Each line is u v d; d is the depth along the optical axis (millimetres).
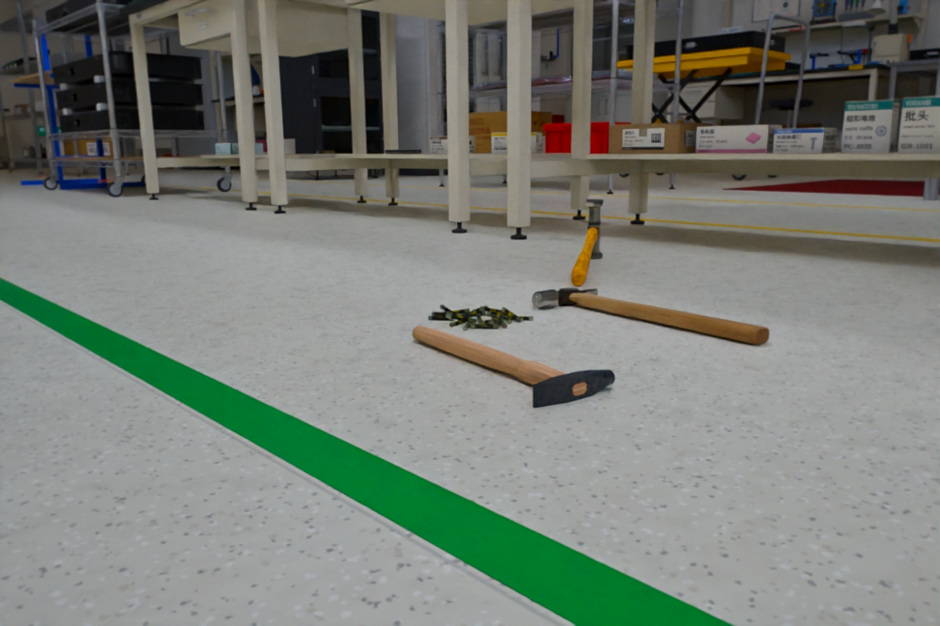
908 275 1223
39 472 502
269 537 415
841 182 4170
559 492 465
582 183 2185
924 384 667
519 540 408
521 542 406
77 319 959
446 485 477
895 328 871
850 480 478
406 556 394
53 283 1227
